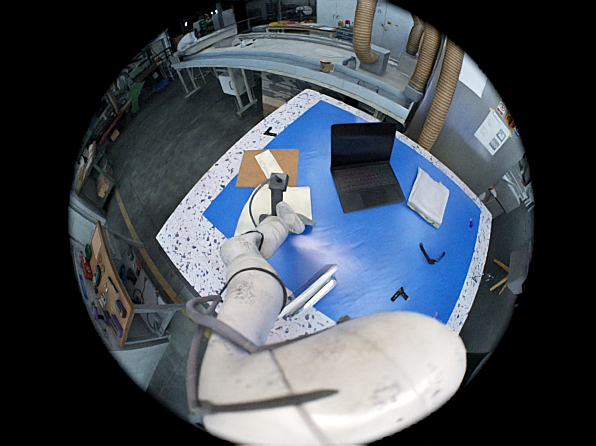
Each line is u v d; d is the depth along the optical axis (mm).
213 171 857
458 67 364
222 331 70
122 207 1795
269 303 158
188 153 2000
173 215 784
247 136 925
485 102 430
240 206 787
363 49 719
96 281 665
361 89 951
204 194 815
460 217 746
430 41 403
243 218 689
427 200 763
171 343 1255
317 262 704
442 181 817
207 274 692
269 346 72
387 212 764
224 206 790
